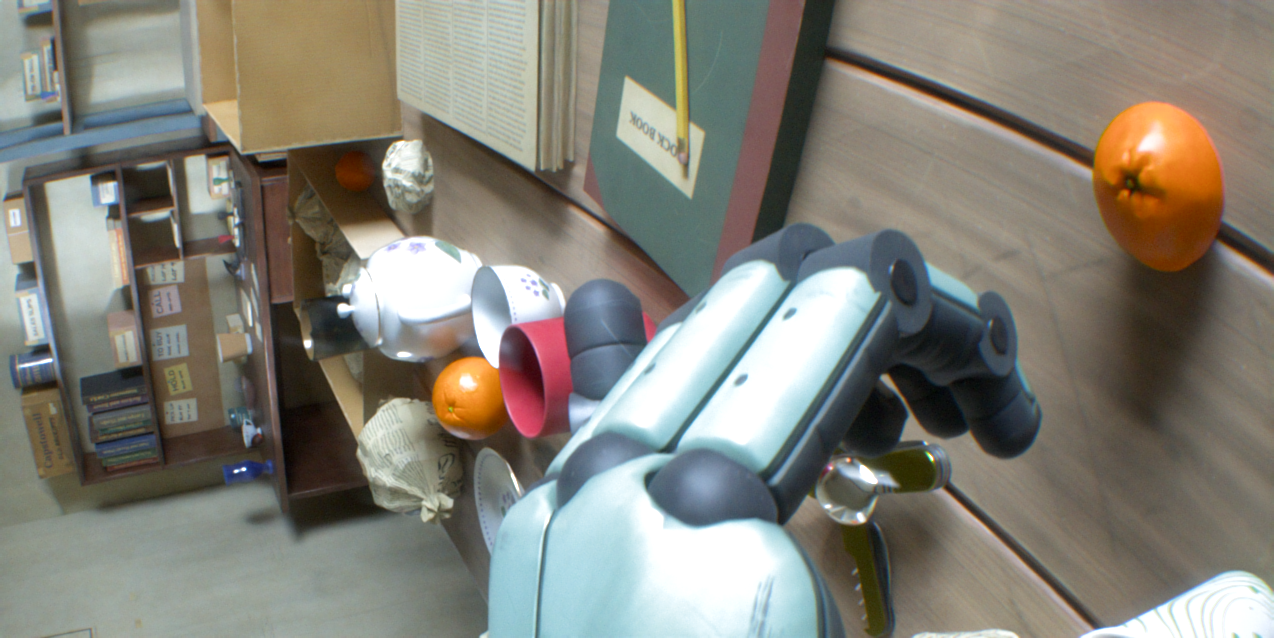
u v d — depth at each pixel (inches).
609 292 6.87
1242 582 8.96
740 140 18.68
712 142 19.67
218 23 51.55
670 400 4.90
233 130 45.45
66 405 125.39
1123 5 9.35
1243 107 7.84
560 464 5.79
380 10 39.40
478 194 35.83
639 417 4.88
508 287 29.32
